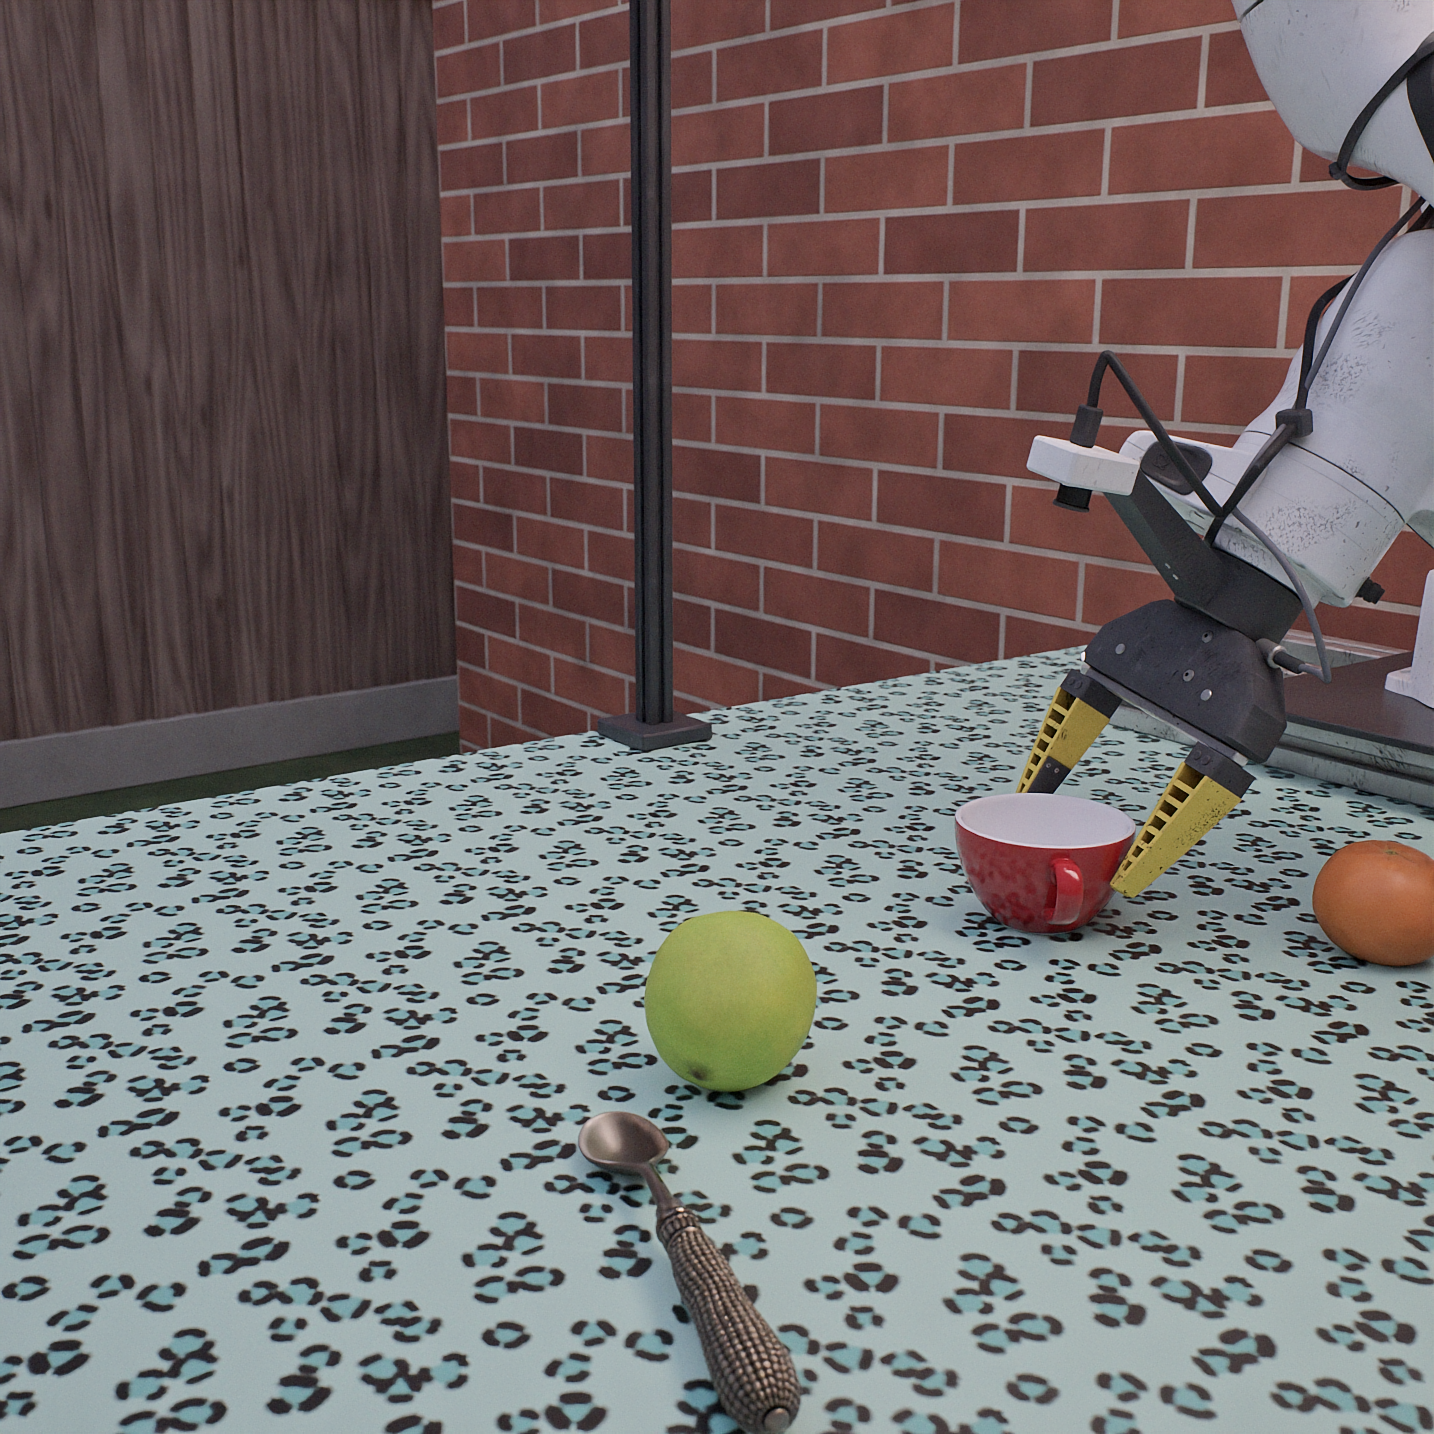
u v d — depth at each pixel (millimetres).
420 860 901
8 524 3511
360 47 3770
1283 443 739
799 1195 564
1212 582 776
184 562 3765
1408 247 759
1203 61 1576
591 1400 459
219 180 3638
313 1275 517
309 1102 629
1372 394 748
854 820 973
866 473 2042
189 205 3613
